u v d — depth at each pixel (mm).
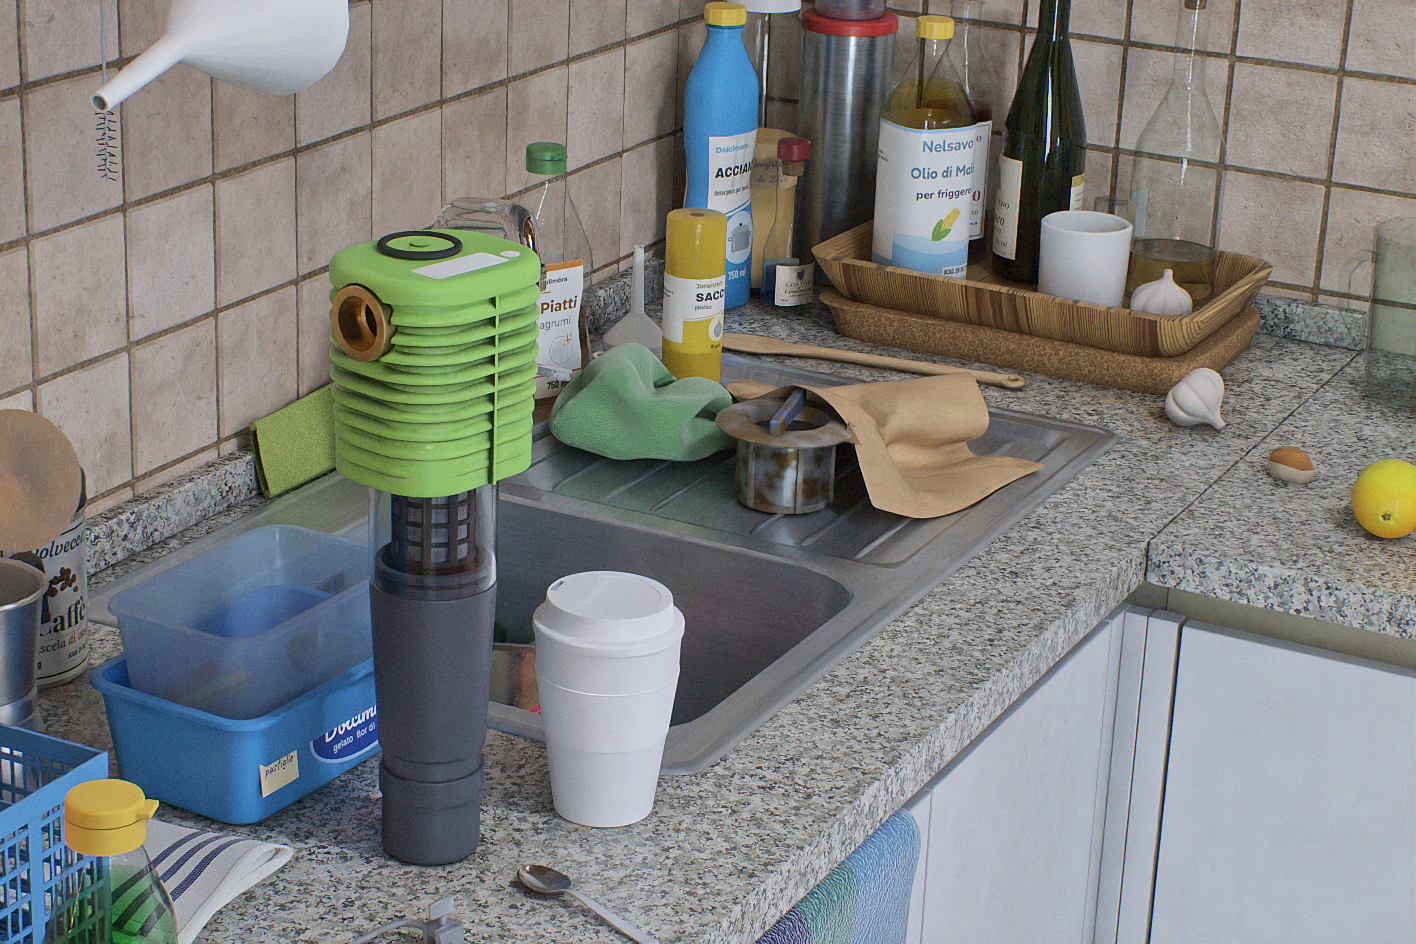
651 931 1644
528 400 1632
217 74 1672
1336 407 2576
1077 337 2598
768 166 2789
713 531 2226
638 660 1712
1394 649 2252
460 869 1704
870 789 1826
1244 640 2258
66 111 2006
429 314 1561
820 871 1777
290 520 2213
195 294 2178
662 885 1695
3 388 2003
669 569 2227
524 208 2103
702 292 2484
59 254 2029
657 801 1797
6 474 1785
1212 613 2315
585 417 2369
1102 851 2371
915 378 2607
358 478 1613
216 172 2175
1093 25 2786
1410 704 2209
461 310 1568
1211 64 2743
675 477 2356
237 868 1662
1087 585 2159
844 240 2747
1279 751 2271
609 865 1716
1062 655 2118
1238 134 2751
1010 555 2210
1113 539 2250
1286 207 2749
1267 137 2738
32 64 1965
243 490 2249
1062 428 2486
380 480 1603
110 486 2132
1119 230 2652
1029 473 2376
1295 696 2251
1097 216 2667
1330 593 2192
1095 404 2558
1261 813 2294
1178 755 2313
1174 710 2304
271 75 1681
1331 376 2663
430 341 1563
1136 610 2301
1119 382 2597
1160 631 2289
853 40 2789
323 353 2346
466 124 2472
